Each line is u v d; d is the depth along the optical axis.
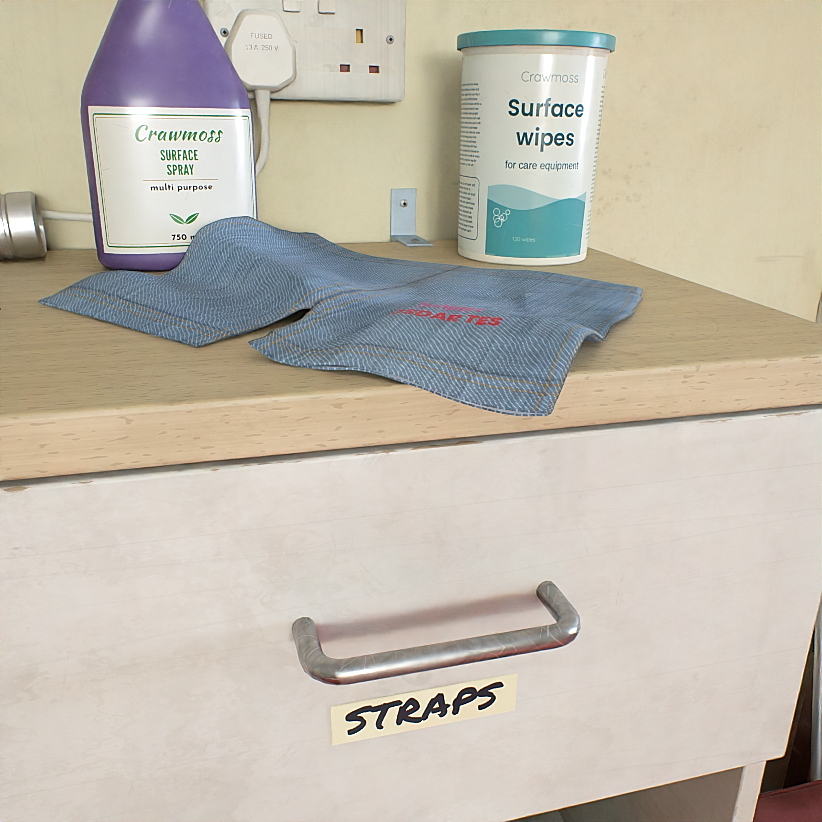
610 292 0.469
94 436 0.285
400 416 0.315
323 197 0.652
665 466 0.363
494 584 0.359
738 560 0.396
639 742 0.421
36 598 0.301
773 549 0.400
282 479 0.313
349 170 0.651
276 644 0.338
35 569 0.297
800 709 1.045
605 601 0.381
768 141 0.747
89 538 0.299
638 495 0.364
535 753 0.403
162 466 0.304
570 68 0.516
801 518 0.398
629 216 0.734
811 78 0.737
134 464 0.292
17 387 0.302
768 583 0.407
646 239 0.747
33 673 0.312
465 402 0.307
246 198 0.528
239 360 0.339
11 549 0.292
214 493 0.307
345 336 0.364
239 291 0.449
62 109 0.580
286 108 0.622
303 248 0.556
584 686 0.396
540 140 0.529
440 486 0.334
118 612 0.313
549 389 0.304
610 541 0.369
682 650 0.407
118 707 0.327
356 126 0.641
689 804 0.534
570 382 0.331
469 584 0.355
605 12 0.664
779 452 0.379
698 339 0.384
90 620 0.311
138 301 0.405
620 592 0.381
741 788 0.481
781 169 0.761
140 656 0.322
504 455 0.337
